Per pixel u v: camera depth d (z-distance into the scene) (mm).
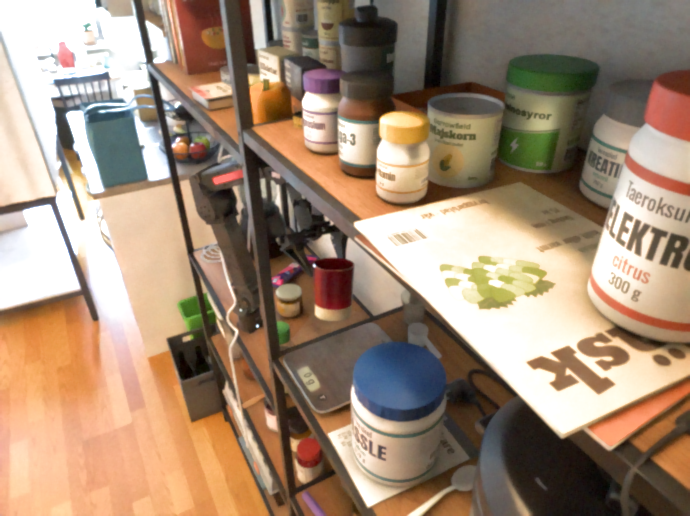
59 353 2567
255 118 835
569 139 598
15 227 3174
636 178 325
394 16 1001
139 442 2114
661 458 291
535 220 505
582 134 703
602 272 369
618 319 364
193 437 2130
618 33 620
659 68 589
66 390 2360
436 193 580
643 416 310
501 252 458
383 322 1129
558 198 564
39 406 2284
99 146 1982
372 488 795
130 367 2476
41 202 2356
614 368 338
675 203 306
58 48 4370
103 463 2035
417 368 762
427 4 907
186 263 2381
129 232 2179
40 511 1872
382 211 546
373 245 479
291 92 906
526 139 603
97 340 2642
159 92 1433
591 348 354
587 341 360
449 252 459
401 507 772
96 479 1976
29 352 2577
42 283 2680
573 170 626
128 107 2060
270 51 945
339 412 923
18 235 3106
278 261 1668
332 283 1000
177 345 2325
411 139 515
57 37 4667
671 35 568
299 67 841
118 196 2084
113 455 2065
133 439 2128
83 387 2373
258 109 820
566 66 577
